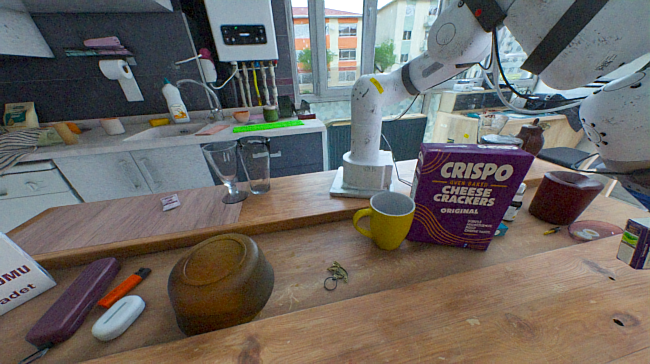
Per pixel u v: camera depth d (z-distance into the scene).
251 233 0.487
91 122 1.330
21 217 1.000
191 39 1.244
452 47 0.312
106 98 1.300
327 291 0.361
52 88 1.224
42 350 0.293
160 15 1.167
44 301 0.368
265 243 0.471
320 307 0.302
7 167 0.852
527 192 0.605
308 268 0.405
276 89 1.634
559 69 0.243
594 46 0.218
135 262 0.439
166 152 0.995
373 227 0.416
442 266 0.395
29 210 0.992
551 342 0.251
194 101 1.408
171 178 1.062
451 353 0.246
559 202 0.454
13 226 1.012
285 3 1.458
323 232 0.494
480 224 0.390
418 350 0.250
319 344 0.261
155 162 1.007
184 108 1.312
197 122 1.322
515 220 0.500
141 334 0.313
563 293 0.303
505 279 0.327
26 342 0.309
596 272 0.330
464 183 0.359
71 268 0.432
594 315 0.275
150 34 1.197
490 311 0.286
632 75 0.222
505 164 0.329
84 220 0.522
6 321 0.339
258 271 0.332
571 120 1.714
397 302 0.303
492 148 0.348
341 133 1.854
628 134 0.222
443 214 0.398
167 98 1.243
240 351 0.258
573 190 0.431
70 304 0.329
